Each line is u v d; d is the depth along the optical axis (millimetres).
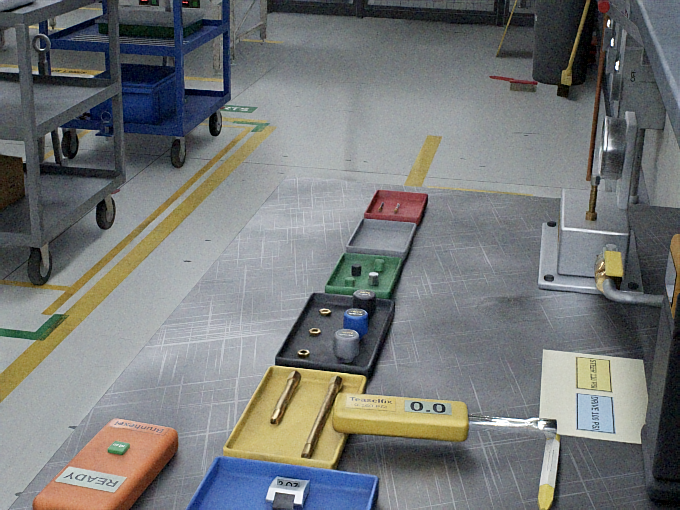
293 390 1029
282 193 1605
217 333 1158
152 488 885
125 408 1005
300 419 988
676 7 530
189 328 1168
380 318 1197
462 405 957
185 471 910
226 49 5199
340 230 1464
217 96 5315
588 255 1298
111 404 1011
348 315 1131
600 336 1175
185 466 917
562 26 6443
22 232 3505
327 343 1135
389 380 1069
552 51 6519
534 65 6664
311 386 1047
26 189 3914
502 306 1243
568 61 6522
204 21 5198
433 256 1383
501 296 1269
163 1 6461
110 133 4622
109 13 3818
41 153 4111
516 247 1421
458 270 1341
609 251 1190
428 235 1454
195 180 4650
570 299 1266
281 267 1336
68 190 3915
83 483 846
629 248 1405
